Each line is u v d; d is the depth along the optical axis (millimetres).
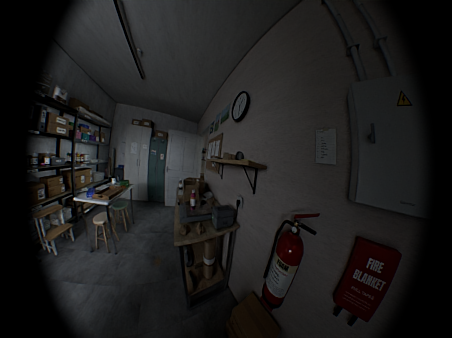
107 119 1172
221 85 1518
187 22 508
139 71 858
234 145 980
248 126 799
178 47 763
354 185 152
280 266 290
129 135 1635
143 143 1947
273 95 563
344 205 201
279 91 517
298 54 357
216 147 1376
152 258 833
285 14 357
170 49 759
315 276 237
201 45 793
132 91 1276
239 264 737
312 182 342
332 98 240
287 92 464
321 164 307
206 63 1066
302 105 386
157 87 1413
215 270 881
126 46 435
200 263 877
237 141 936
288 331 221
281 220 470
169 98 1861
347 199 193
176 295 585
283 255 292
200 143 2779
